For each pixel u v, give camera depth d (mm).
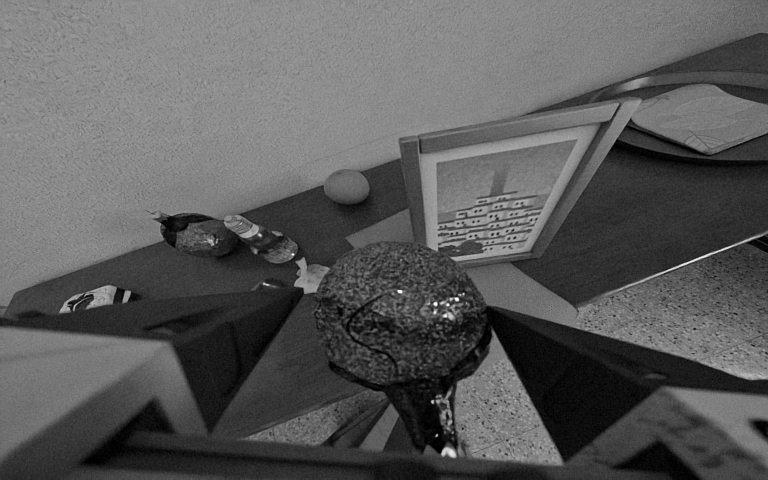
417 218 227
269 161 408
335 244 383
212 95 301
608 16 386
